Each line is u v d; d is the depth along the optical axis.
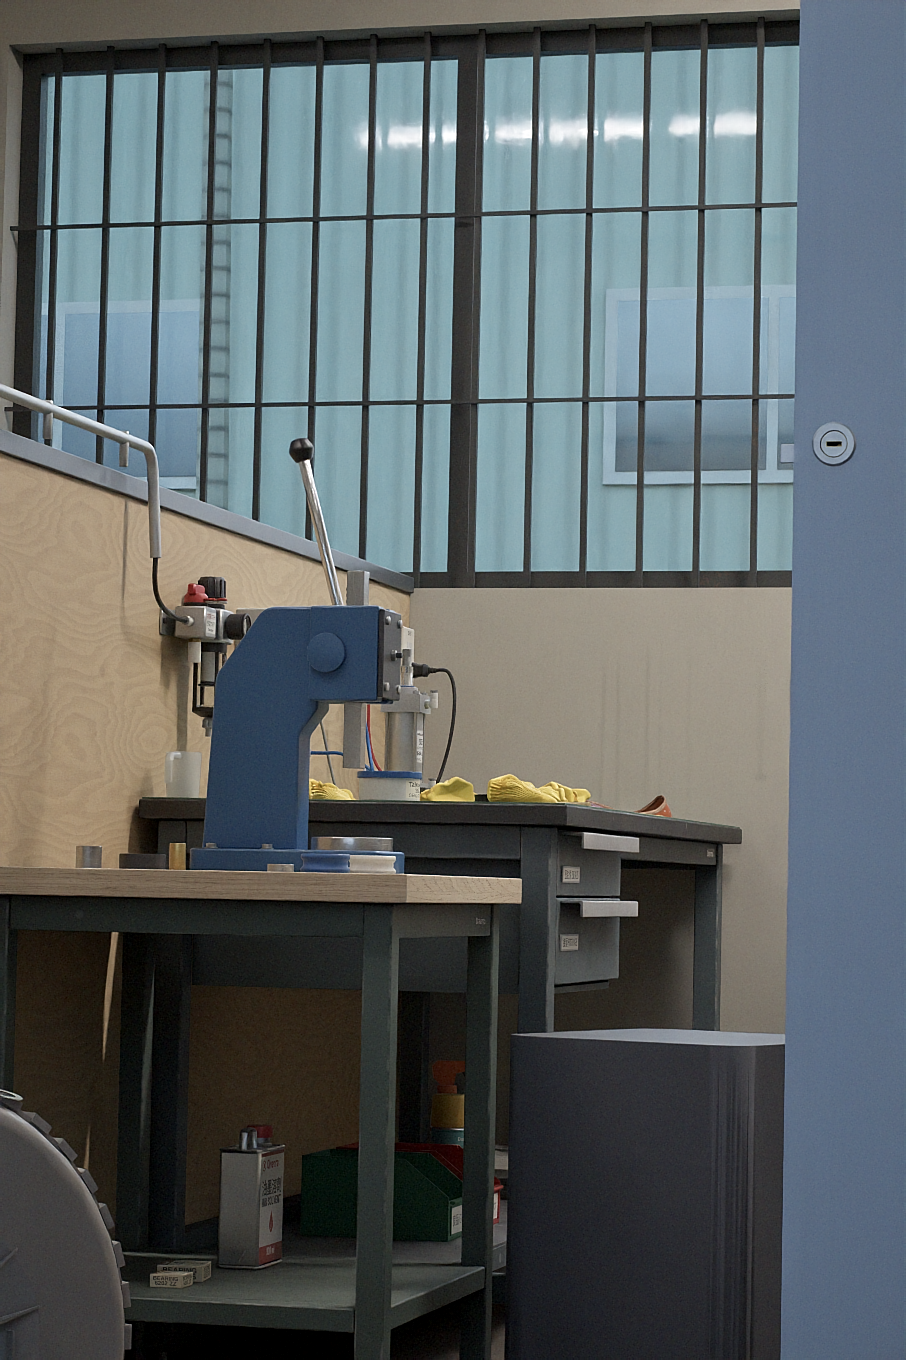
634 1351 4.389
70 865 4.762
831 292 2.090
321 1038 5.954
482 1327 4.702
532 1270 4.483
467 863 4.955
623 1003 6.361
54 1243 3.295
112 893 4.290
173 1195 4.986
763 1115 4.377
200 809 4.984
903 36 2.089
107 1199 4.912
